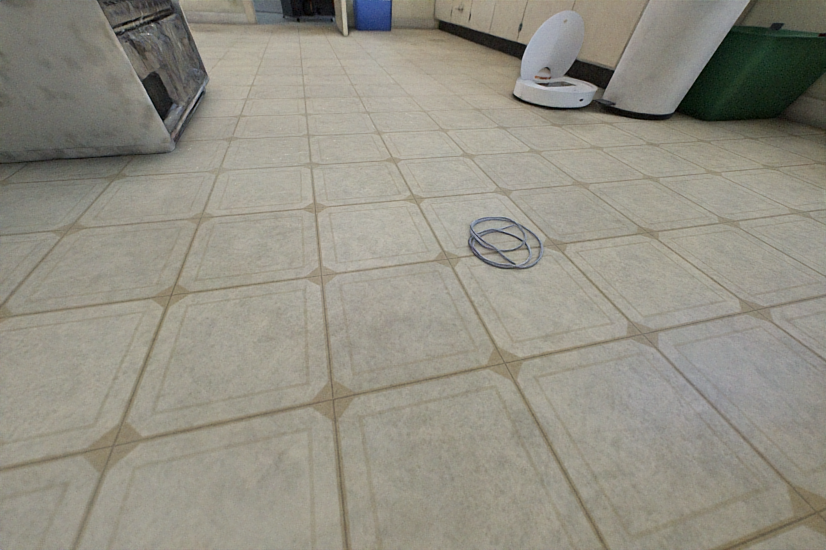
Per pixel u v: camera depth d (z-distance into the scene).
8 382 0.362
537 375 0.396
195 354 0.398
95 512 0.279
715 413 0.370
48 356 0.388
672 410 0.370
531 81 1.377
